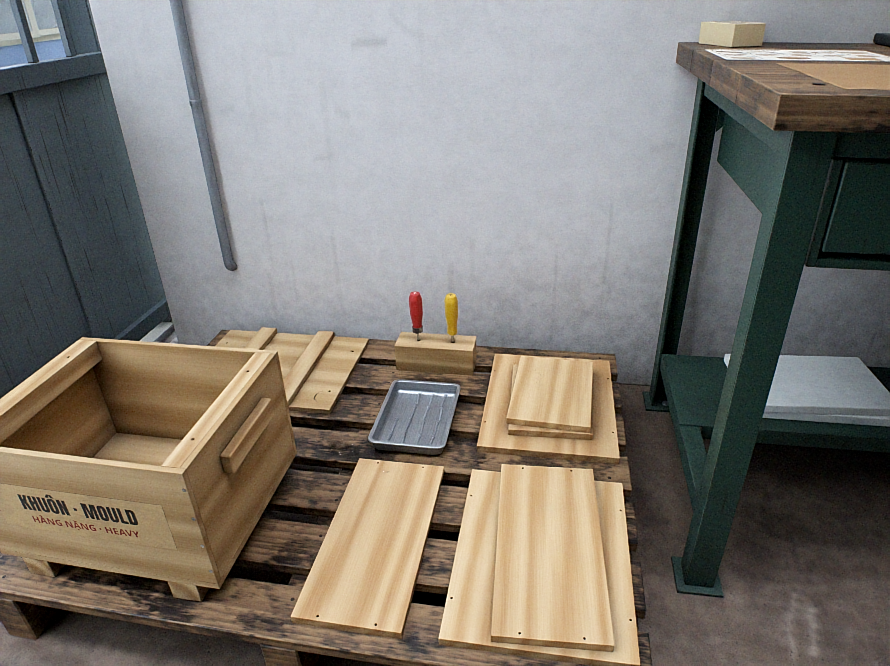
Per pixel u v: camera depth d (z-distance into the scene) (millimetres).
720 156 1236
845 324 1476
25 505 913
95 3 1414
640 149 1366
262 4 1354
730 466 955
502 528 1030
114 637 1042
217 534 912
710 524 1019
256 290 1727
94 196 1615
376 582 960
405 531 1050
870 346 1492
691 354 1589
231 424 938
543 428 1259
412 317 1470
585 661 842
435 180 1484
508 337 1659
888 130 648
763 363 860
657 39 1254
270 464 1083
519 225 1502
